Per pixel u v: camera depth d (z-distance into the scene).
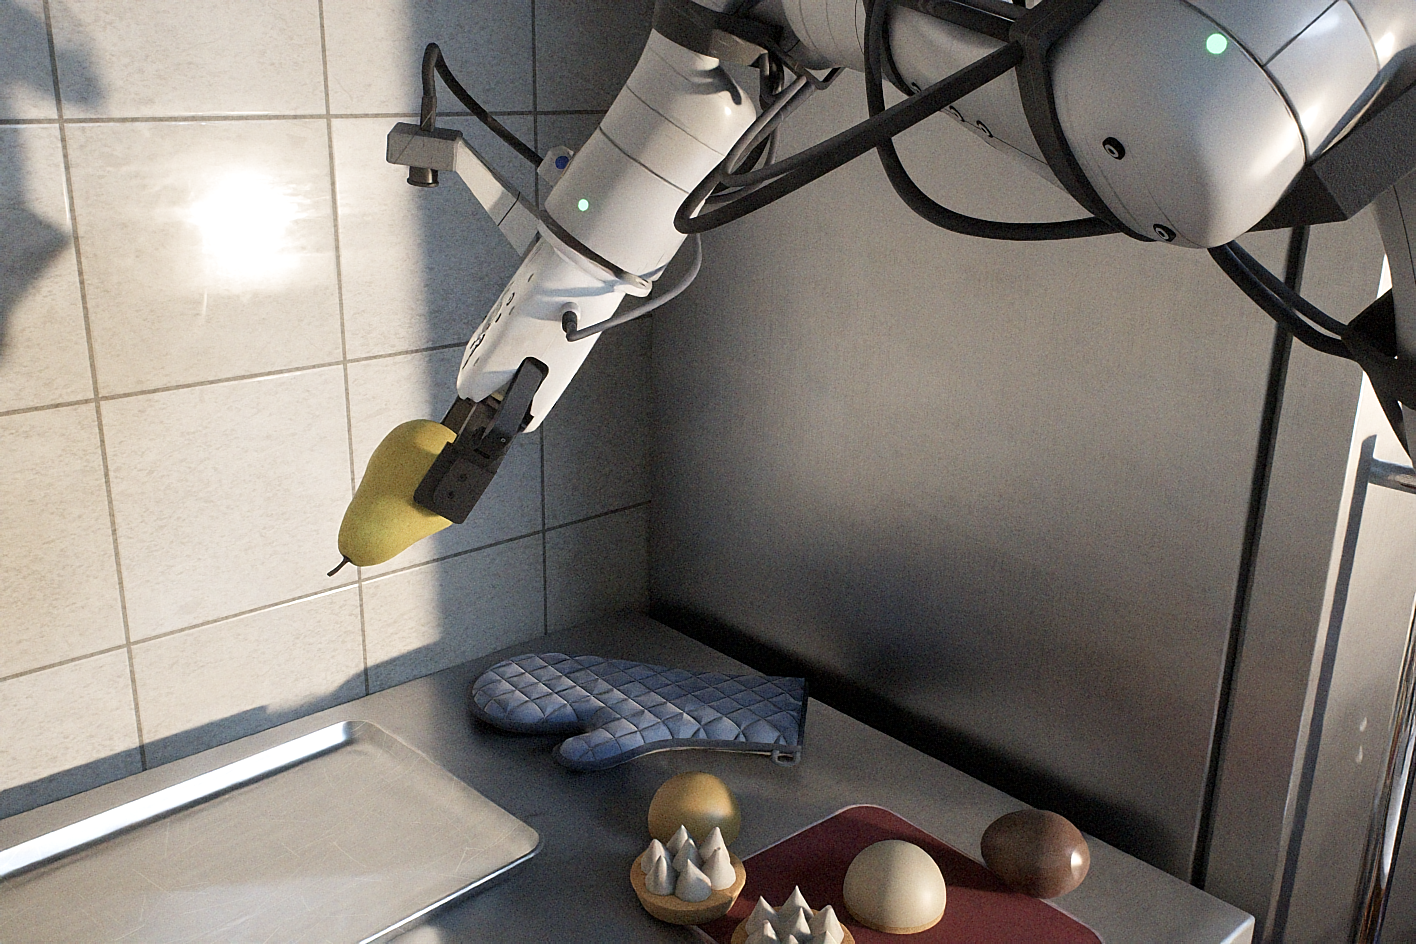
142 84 0.930
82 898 0.877
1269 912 0.918
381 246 1.089
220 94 0.969
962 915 0.877
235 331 1.021
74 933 0.842
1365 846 0.891
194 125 0.962
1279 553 0.857
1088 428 0.945
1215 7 0.370
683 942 0.849
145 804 0.961
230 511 1.054
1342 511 0.826
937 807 1.008
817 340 1.126
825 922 0.815
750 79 1.124
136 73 0.926
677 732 1.067
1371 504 0.859
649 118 0.666
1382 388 0.476
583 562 1.330
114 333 0.958
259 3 0.973
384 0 1.039
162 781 1.019
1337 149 0.389
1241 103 0.370
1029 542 1.003
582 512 1.313
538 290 0.681
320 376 1.080
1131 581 0.943
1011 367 0.984
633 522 1.365
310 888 0.892
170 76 0.942
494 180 0.688
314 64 1.013
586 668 1.160
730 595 1.279
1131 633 0.952
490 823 0.963
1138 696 0.958
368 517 0.731
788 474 1.186
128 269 0.954
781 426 1.180
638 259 0.692
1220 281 0.851
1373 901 0.893
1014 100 0.426
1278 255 0.819
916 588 1.098
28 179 0.895
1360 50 0.375
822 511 1.163
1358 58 0.376
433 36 1.076
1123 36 0.378
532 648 1.259
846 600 1.162
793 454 1.176
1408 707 0.849
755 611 1.257
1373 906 0.894
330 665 1.153
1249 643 0.885
